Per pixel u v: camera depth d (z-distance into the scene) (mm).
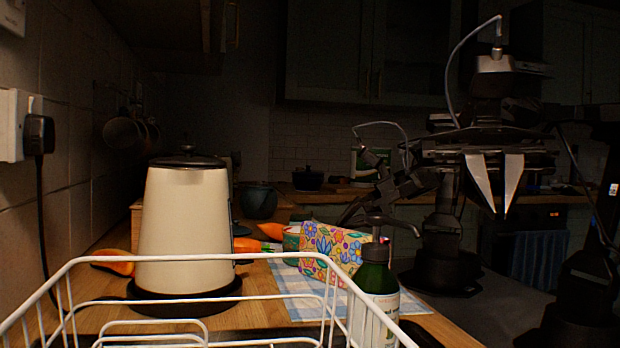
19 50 515
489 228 2213
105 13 940
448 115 1038
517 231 2256
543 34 2554
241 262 705
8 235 498
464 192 464
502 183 466
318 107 2593
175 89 2404
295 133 2571
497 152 465
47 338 469
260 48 2496
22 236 542
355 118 2652
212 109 2457
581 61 2648
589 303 648
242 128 2504
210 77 2443
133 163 1404
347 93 2292
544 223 2348
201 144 2457
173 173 571
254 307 616
